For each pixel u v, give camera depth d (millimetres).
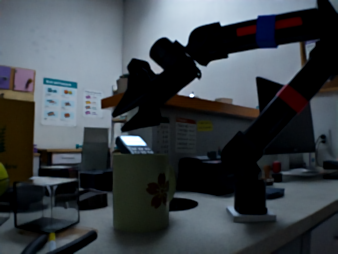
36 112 2943
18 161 685
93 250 328
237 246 344
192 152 1193
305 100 444
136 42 3484
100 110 3480
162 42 572
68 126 3189
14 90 2672
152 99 547
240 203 481
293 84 455
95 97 3441
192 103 1067
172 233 405
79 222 454
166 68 558
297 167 1582
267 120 471
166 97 542
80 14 3346
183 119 1168
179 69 545
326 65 445
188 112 1192
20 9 2840
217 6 2452
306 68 447
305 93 446
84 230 408
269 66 2027
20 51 2842
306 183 922
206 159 819
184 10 2802
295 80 454
